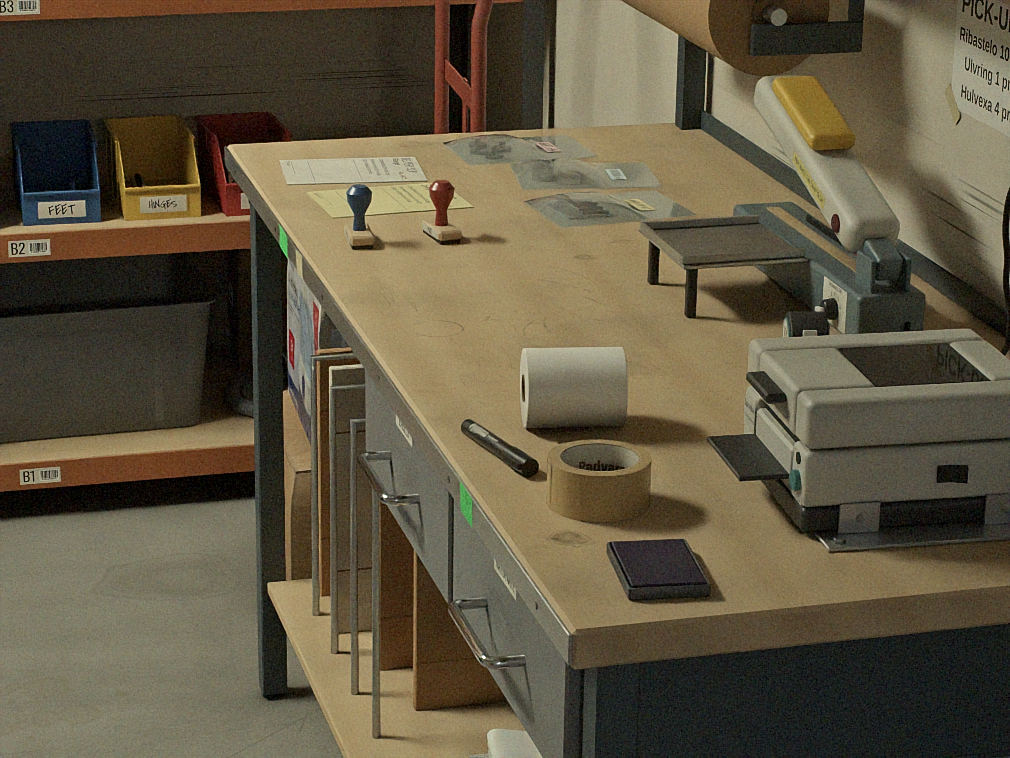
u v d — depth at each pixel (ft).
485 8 13.462
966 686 7.863
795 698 7.712
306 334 14.400
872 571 7.649
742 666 7.626
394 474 9.640
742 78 12.555
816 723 7.761
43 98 16.894
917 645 7.767
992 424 7.877
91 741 12.932
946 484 7.913
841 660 7.712
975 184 10.119
